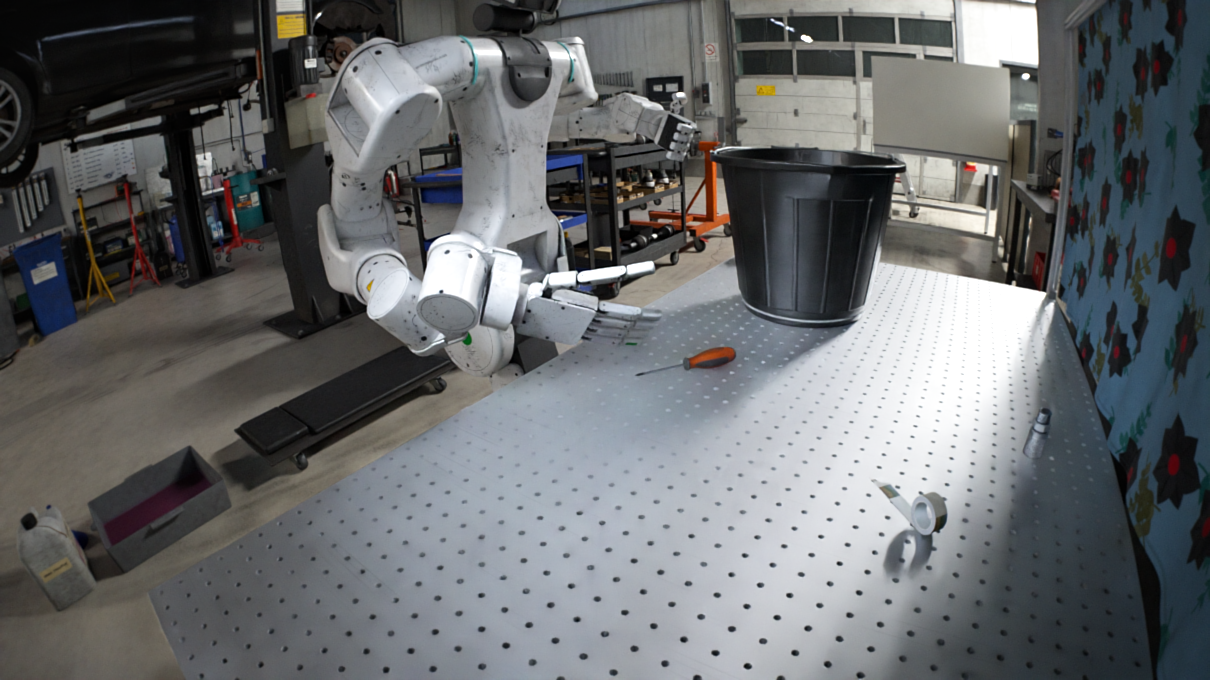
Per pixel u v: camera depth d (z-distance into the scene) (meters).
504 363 0.957
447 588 0.415
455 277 0.630
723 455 0.565
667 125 1.105
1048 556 0.350
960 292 0.975
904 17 5.864
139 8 2.362
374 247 0.788
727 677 0.321
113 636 1.020
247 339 3.208
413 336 0.686
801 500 0.485
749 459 0.554
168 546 1.407
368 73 0.647
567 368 0.783
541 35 9.362
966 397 0.613
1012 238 2.720
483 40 0.743
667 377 0.738
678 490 0.519
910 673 0.292
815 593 0.379
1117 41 0.484
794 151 0.983
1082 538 0.355
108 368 2.929
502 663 0.345
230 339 3.240
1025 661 0.269
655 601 0.394
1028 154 2.740
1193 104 0.282
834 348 0.781
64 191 5.132
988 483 0.457
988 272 3.526
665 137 1.112
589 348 0.842
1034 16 4.781
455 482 0.551
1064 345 0.714
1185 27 0.271
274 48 2.624
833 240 0.768
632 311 0.699
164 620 0.347
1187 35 0.270
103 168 5.566
